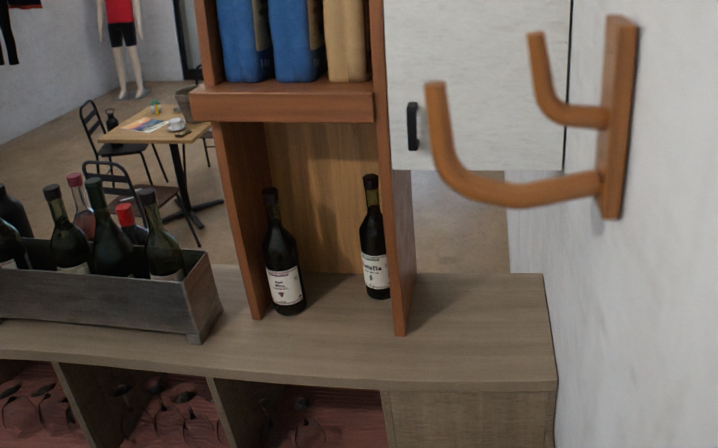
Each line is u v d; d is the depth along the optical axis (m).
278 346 1.049
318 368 1.000
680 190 0.384
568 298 0.910
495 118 0.945
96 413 1.080
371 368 1.011
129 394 1.203
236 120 0.920
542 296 1.244
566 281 0.938
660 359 0.412
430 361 1.038
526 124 0.950
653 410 0.420
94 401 1.077
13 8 4.882
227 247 3.358
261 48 0.953
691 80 0.365
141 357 0.975
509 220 3.411
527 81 0.925
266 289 1.159
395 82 0.919
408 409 1.024
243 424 1.108
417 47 0.900
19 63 4.981
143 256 1.086
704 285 0.333
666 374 0.395
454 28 0.891
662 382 0.403
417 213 3.891
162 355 0.987
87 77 6.072
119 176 2.701
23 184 3.987
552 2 0.882
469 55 0.907
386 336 1.101
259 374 0.979
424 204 4.019
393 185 0.996
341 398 1.365
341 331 1.107
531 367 1.029
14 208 1.112
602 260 0.646
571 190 0.555
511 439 1.062
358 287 1.255
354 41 0.939
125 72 6.289
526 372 1.016
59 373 0.992
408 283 1.168
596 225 0.687
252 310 1.110
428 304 1.207
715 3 0.322
